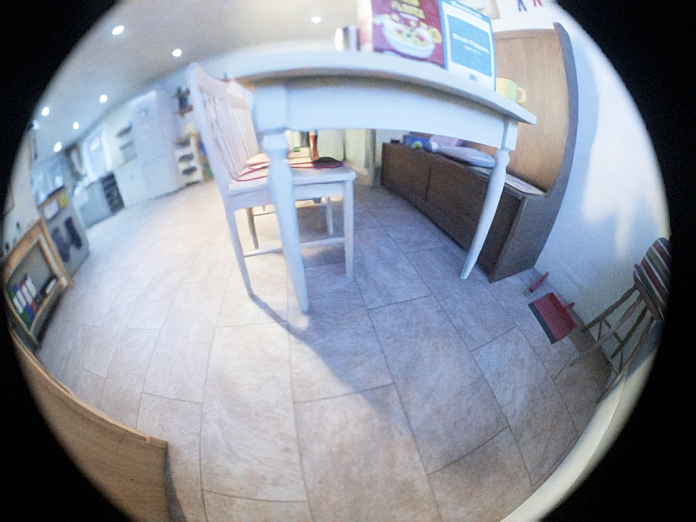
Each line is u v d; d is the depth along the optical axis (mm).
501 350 515
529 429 251
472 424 345
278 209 474
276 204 467
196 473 225
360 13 220
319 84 331
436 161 1080
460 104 383
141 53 703
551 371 371
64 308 521
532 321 574
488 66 273
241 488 228
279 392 482
